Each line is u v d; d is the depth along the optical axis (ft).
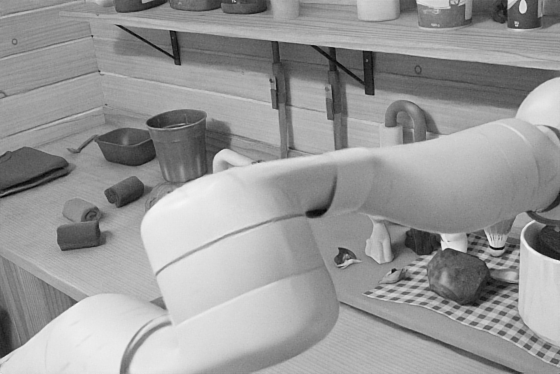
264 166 1.294
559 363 3.096
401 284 3.808
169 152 6.047
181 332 1.241
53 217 5.749
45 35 7.340
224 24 4.873
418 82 4.966
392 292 3.744
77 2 7.527
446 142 1.560
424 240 4.029
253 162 5.129
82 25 7.620
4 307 6.192
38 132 7.499
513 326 3.374
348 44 4.161
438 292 3.588
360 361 3.680
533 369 3.104
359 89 5.360
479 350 3.272
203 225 1.202
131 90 7.553
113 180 6.378
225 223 1.201
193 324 1.208
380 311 3.632
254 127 6.361
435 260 3.626
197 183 1.245
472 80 4.664
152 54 7.061
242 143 6.463
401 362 3.641
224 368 1.214
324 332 1.222
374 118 5.356
